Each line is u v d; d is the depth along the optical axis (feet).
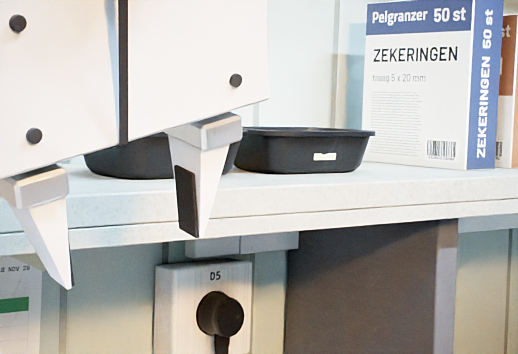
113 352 2.692
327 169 2.453
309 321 2.958
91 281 2.630
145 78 1.227
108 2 1.162
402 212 2.346
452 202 2.461
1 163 1.134
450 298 2.584
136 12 1.191
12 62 1.106
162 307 2.709
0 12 1.080
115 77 1.199
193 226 1.422
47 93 1.146
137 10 1.191
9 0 1.083
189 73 1.269
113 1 1.166
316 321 2.932
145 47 1.214
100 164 2.172
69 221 1.789
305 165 2.402
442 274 2.556
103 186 1.958
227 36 1.291
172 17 1.227
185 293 2.668
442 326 2.573
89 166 2.213
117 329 2.694
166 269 2.688
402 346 2.649
